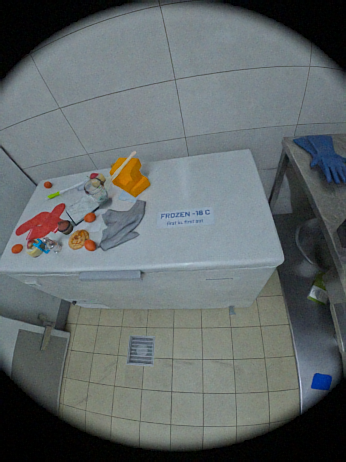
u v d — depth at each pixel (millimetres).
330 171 775
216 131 1031
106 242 777
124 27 646
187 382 1165
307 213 1452
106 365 1297
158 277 816
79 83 826
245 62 748
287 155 1010
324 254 1253
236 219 764
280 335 1215
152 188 948
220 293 1006
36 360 1087
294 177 1276
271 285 1406
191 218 806
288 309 1122
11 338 953
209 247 719
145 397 1150
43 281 945
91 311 1542
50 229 913
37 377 1055
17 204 1197
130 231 814
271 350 1177
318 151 824
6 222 1109
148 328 1398
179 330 1355
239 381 1116
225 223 764
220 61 753
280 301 1333
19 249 860
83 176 1113
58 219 943
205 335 1307
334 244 620
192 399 1105
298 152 888
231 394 1083
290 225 1425
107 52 724
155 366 1249
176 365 1233
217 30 654
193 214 816
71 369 1310
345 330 548
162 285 909
